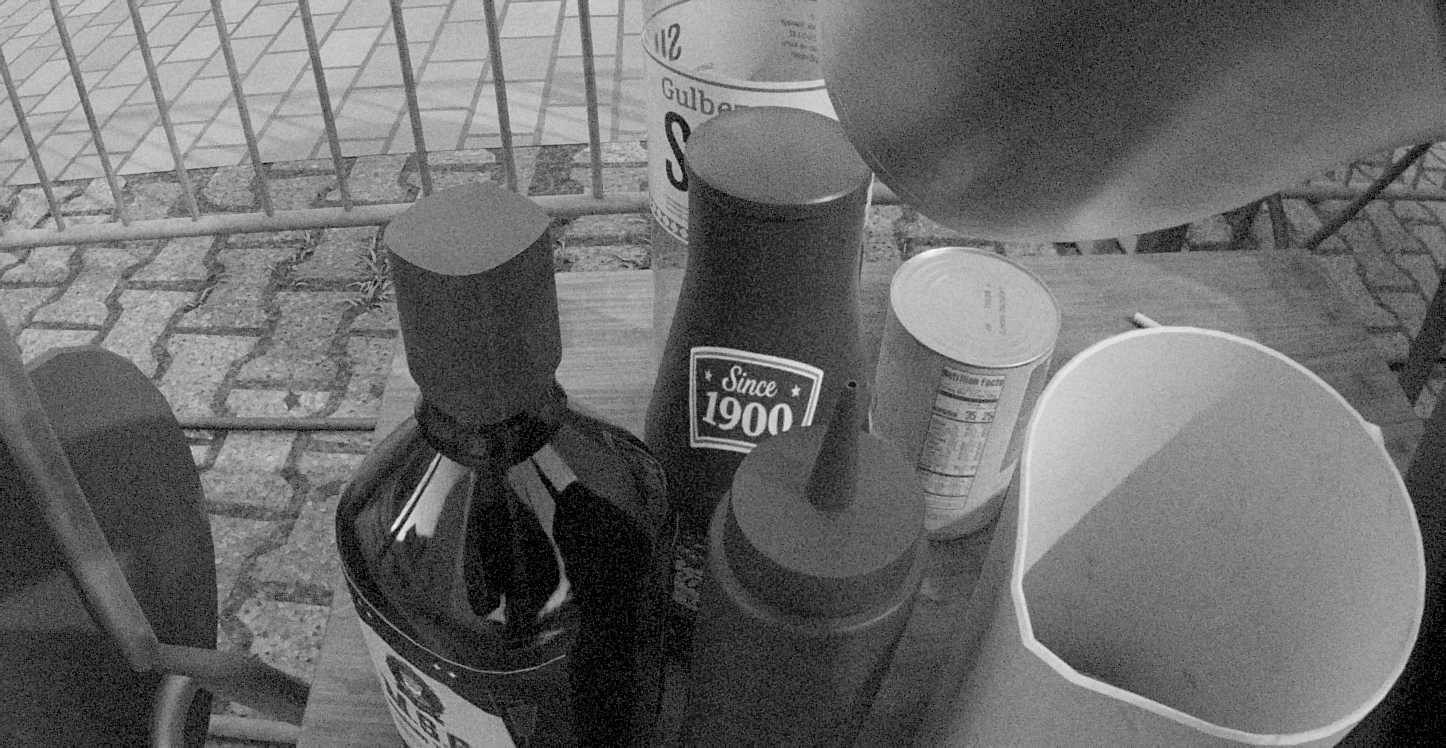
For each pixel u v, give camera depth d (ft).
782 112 0.903
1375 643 0.461
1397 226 3.698
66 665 1.564
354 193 5.817
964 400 1.091
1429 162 4.059
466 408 0.762
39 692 1.473
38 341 5.164
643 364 1.657
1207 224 4.187
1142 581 0.875
